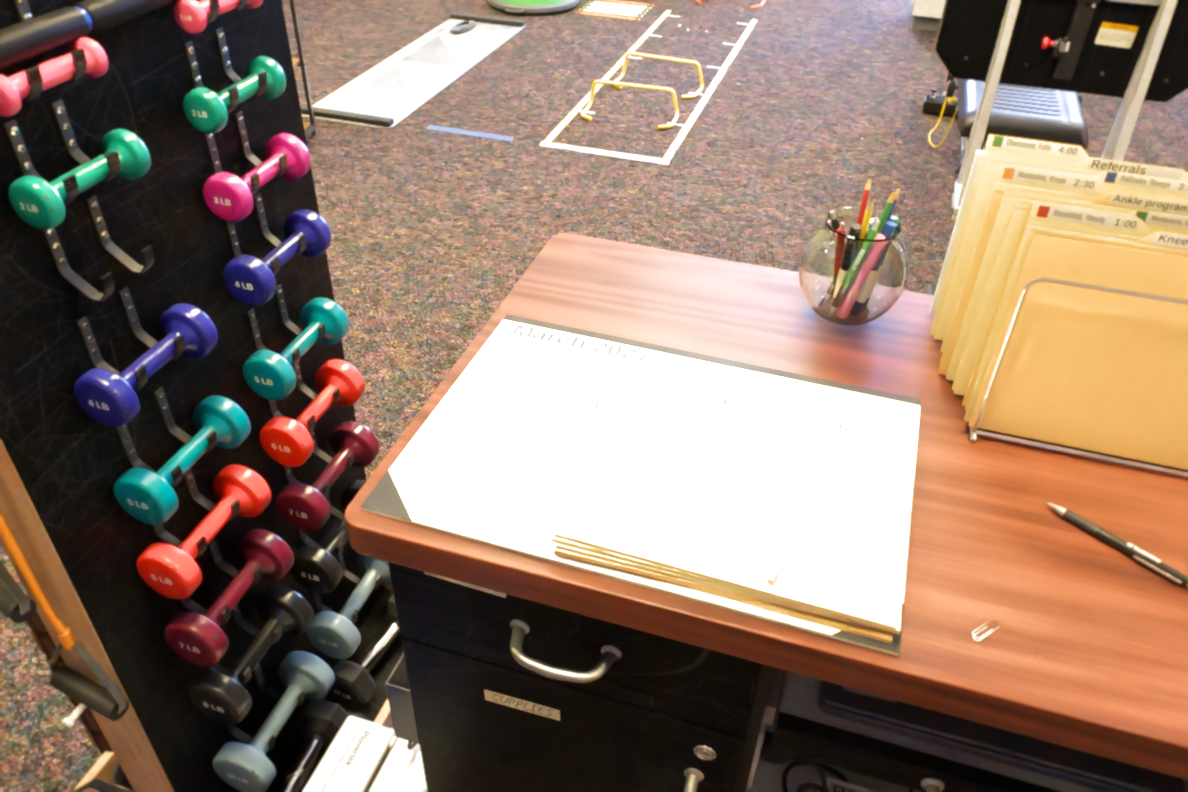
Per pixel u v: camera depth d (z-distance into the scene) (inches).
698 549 31.78
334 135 170.02
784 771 46.84
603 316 45.39
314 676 61.79
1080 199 36.38
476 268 132.25
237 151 48.50
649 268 49.23
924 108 183.74
